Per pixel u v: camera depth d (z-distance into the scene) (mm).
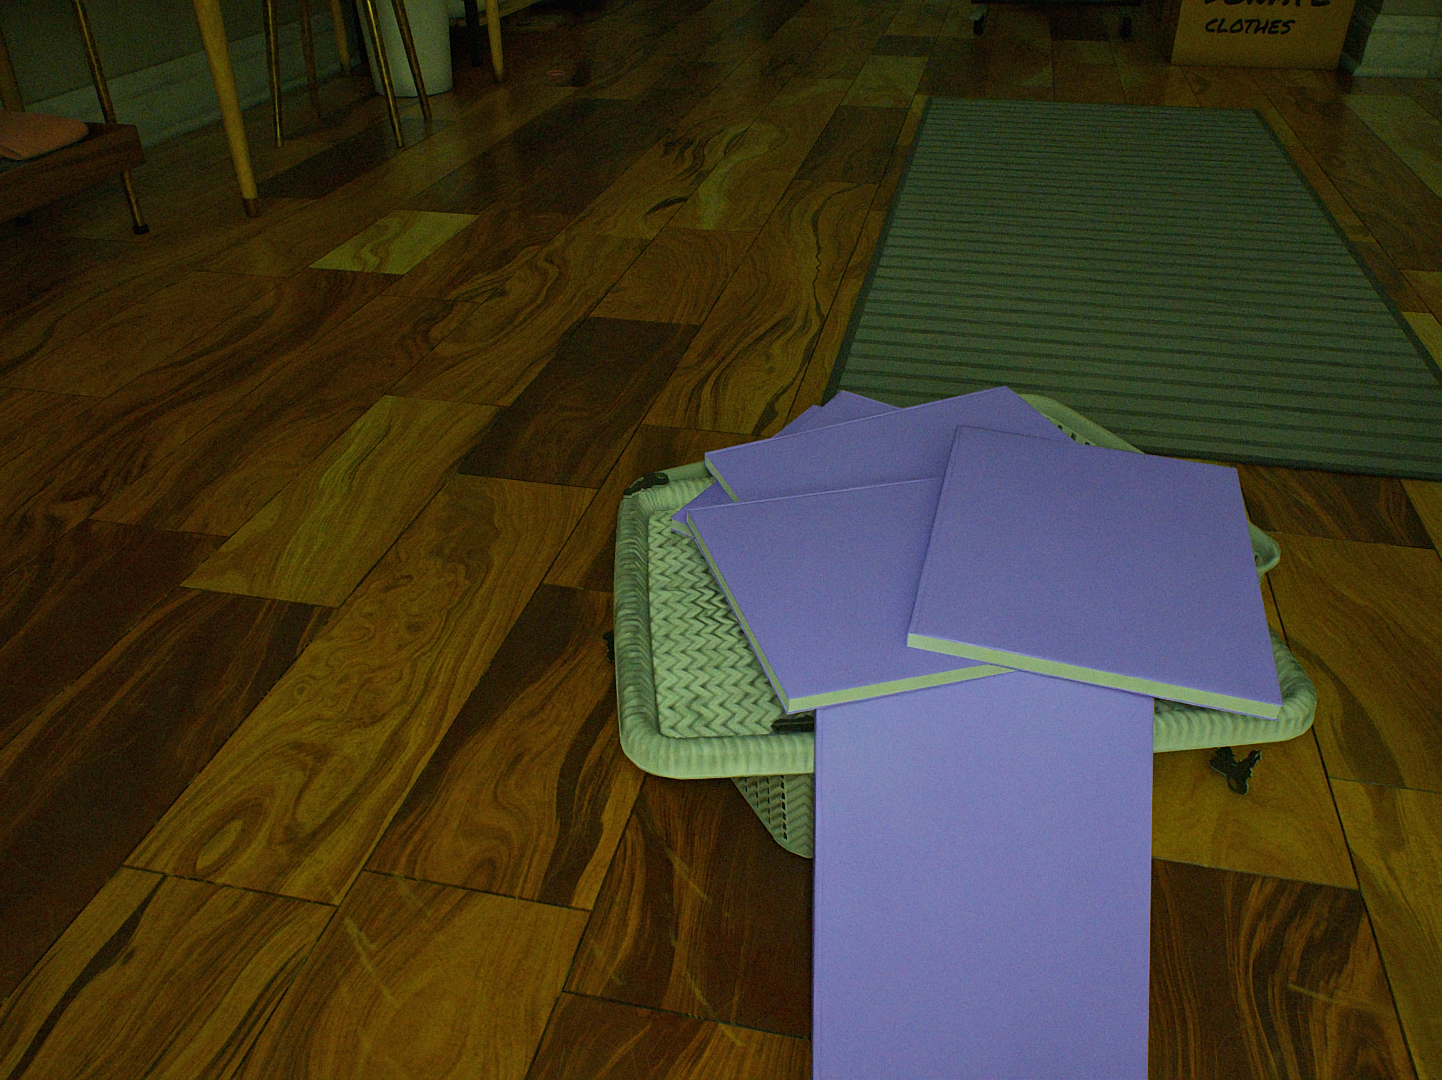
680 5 3679
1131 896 582
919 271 1610
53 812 765
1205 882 710
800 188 1964
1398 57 2681
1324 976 653
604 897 703
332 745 817
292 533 1053
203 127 2356
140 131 2213
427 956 668
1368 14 2719
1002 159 2099
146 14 2213
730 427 1224
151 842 742
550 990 648
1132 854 582
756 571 609
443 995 646
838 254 1681
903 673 544
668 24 3376
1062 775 579
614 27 3339
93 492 1118
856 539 639
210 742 821
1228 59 2797
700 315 1488
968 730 575
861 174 2033
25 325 1474
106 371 1354
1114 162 2077
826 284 1579
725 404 1270
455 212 1863
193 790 781
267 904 700
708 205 1886
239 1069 610
